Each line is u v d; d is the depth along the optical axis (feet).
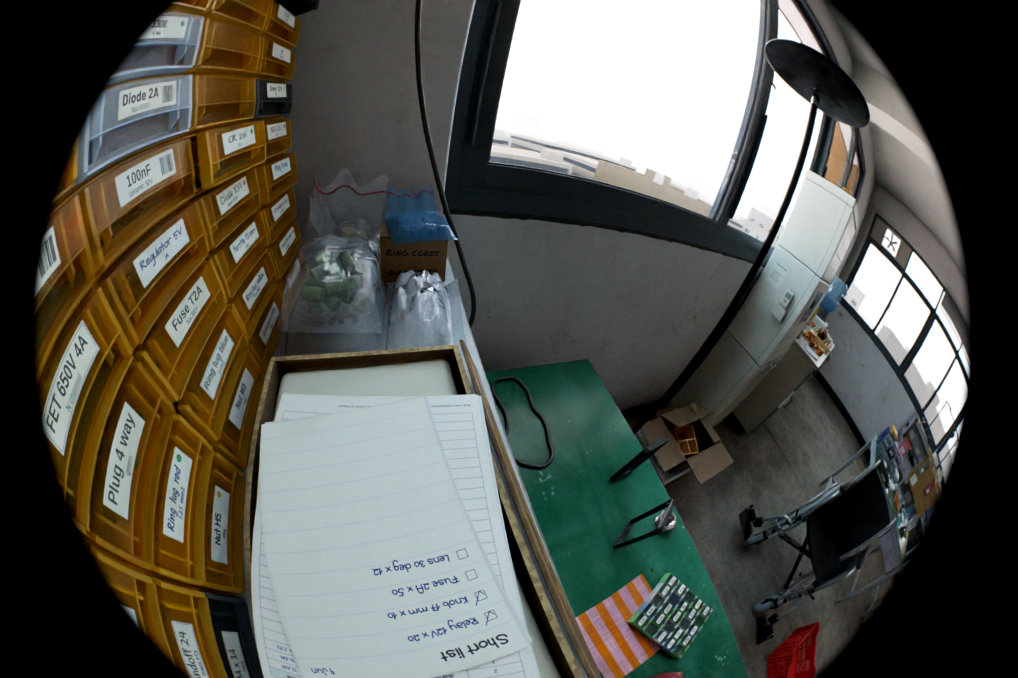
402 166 1.179
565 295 2.589
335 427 0.449
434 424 0.505
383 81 0.860
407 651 0.199
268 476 0.339
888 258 3.568
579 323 2.920
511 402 2.083
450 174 1.597
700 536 3.435
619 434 1.993
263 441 0.381
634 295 2.884
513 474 0.533
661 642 0.755
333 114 0.885
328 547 0.292
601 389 2.324
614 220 2.168
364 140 1.028
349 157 1.057
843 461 4.459
